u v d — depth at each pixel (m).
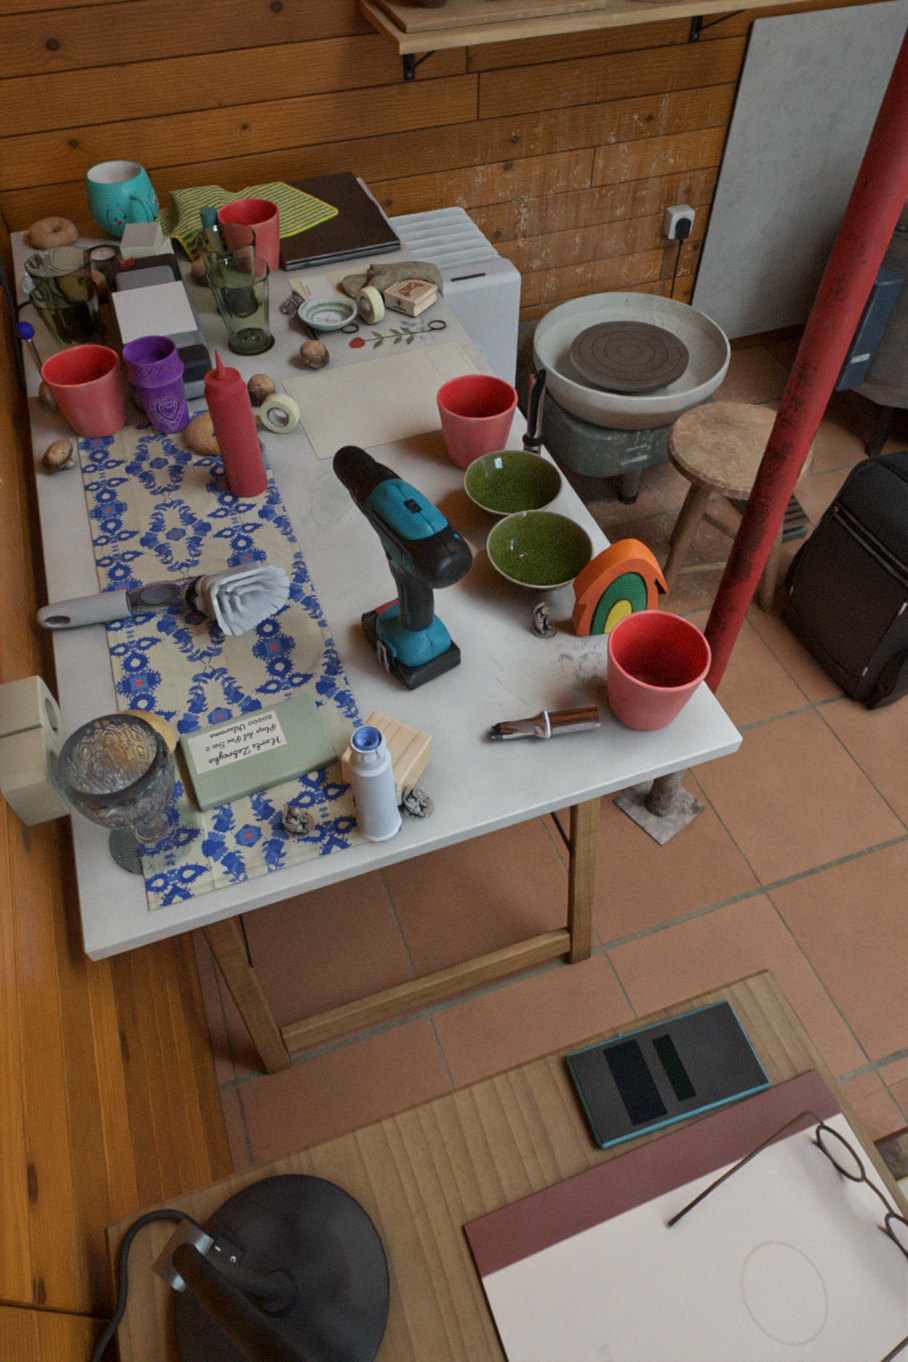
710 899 1.621
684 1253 0.643
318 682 1.004
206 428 1.263
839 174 2.365
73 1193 0.681
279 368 1.397
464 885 1.641
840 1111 0.704
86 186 1.590
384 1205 0.666
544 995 1.515
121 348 1.380
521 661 1.023
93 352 1.272
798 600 1.934
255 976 1.267
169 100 1.741
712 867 1.660
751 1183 0.670
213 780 0.906
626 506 2.290
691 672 0.941
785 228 2.436
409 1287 0.635
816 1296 0.627
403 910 1.612
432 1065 1.446
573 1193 0.667
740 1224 0.654
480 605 1.078
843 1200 0.663
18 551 1.100
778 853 1.677
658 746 0.948
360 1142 0.693
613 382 2.013
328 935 1.583
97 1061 0.832
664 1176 0.674
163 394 1.229
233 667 1.018
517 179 2.097
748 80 2.087
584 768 0.932
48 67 1.637
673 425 1.801
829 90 2.176
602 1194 0.666
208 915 0.840
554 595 1.087
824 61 2.116
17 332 1.242
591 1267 0.638
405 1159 0.685
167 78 1.713
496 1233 0.651
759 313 2.631
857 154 2.338
